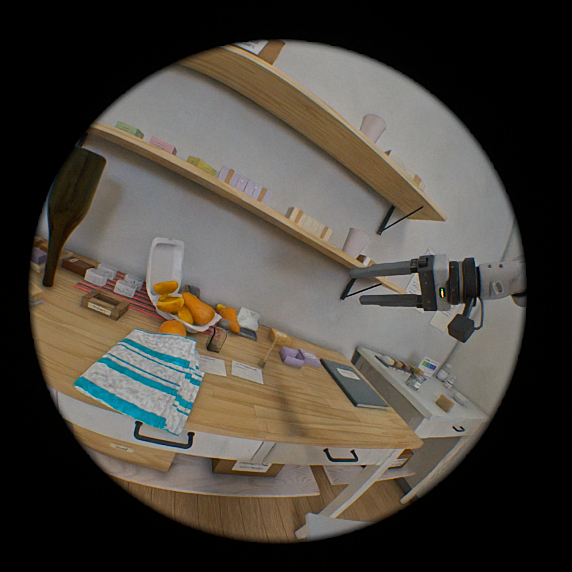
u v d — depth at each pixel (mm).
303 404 592
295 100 611
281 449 523
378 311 1188
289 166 835
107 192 697
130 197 724
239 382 549
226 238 861
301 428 496
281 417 501
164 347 488
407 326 1291
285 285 992
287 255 949
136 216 750
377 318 1202
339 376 844
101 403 323
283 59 693
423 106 882
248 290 953
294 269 978
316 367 864
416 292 1218
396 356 1352
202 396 445
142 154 640
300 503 1030
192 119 697
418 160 967
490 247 1307
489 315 1370
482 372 1280
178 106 670
